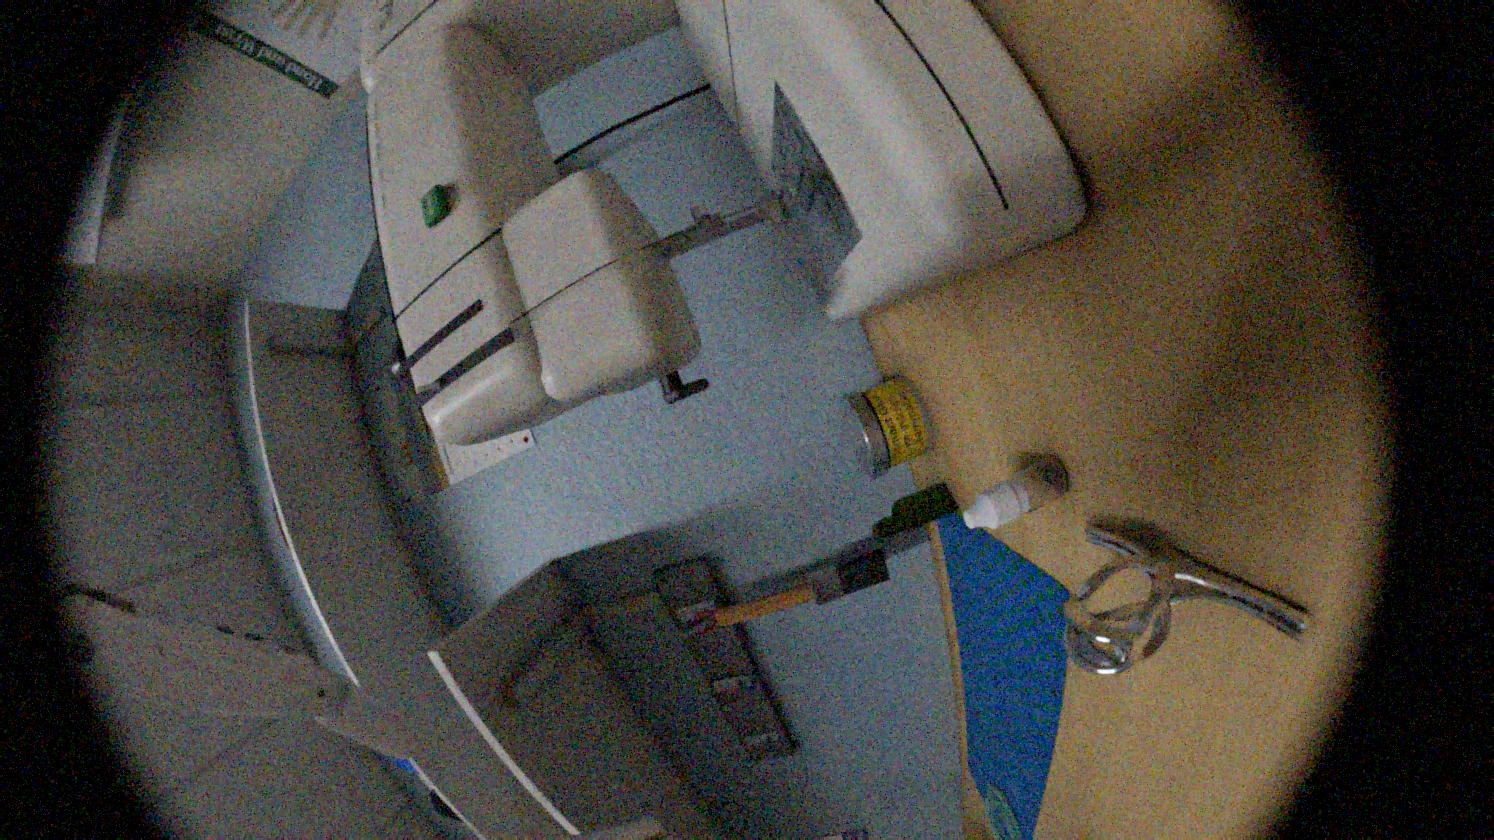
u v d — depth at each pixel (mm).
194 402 544
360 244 492
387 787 751
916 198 78
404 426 511
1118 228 65
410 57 107
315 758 573
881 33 62
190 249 372
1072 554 140
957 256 81
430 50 106
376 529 487
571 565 492
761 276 410
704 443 444
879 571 374
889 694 453
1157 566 68
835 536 436
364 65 102
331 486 422
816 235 173
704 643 459
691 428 443
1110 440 101
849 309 189
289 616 741
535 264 131
